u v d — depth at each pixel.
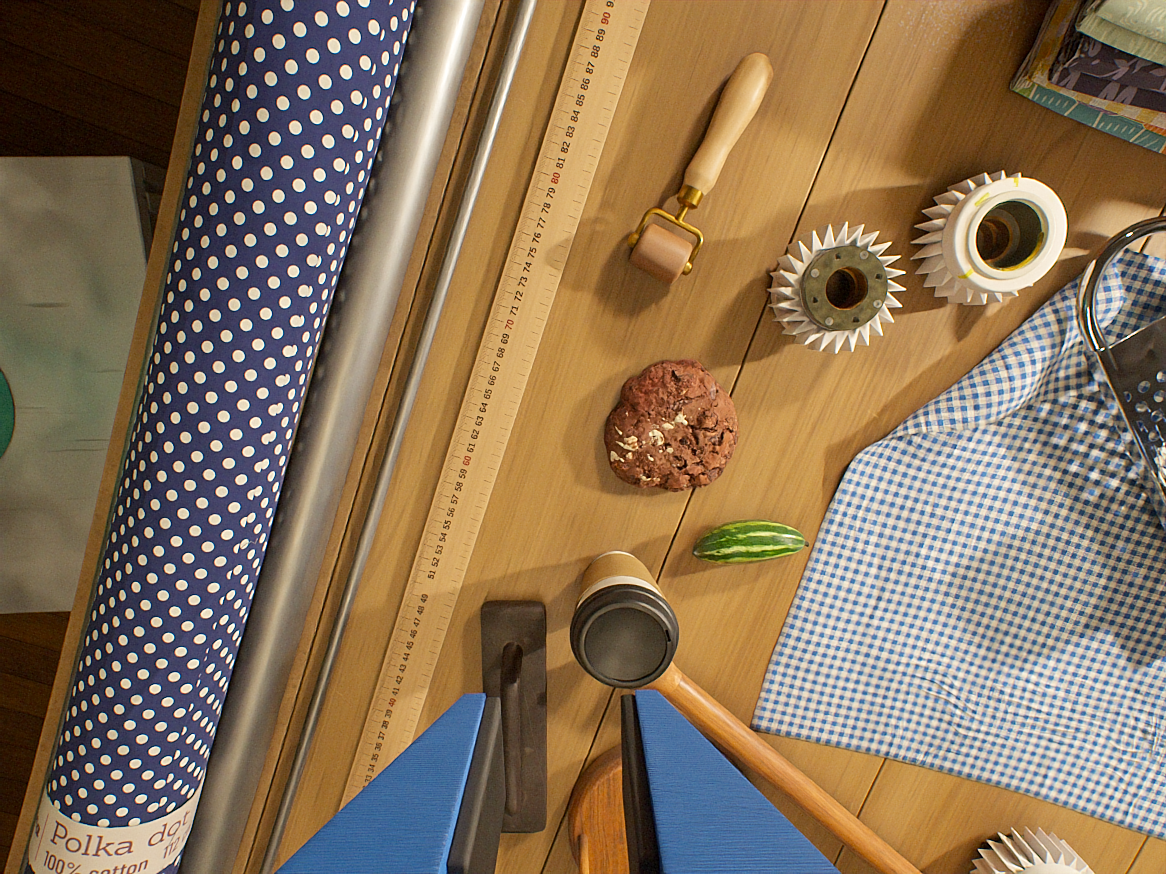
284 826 0.546
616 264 0.470
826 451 0.494
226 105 0.344
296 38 0.332
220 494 0.382
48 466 0.608
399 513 0.506
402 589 0.517
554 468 0.498
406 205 0.414
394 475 0.500
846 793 0.547
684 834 0.067
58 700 0.538
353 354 0.428
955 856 0.557
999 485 0.497
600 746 0.541
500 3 0.441
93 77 1.267
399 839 0.068
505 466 0.498
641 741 0.085
